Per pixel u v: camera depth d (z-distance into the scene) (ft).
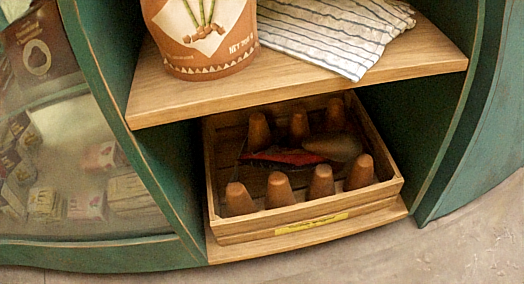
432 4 1.277
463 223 2.230
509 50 1.049
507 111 1.419
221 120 2.448
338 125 2.370
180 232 1.592
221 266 2.283
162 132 1.527
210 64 1.060
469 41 1.067
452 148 1.722
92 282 2.155
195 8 0.917
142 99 1.079
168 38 0.983
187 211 1.712
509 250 1.825
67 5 0.676
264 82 1.076
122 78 1.059
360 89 2.571
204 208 2.216
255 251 1.958
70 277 2.159
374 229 2.370
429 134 1.621
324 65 1.093
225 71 1.099
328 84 1.086
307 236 1.999
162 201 1.368
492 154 1.743
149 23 0.998
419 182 1.816
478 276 1.786
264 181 2.291
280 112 2.503
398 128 2.013
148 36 1.422
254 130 2.280
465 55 1.133
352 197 1.825
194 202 1.970
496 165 1.924
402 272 2.064
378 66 1.093
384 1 1.295
